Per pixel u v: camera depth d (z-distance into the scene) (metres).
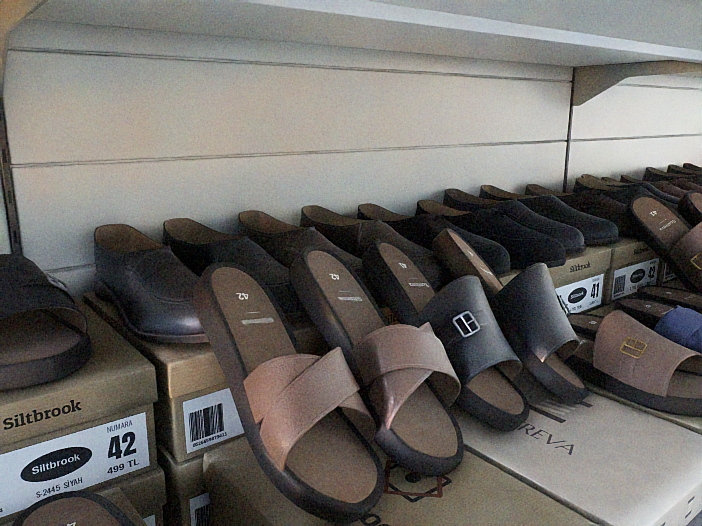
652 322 0.915
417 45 0.979
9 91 0.714
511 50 1.056
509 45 0.981
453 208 1.139
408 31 0.817
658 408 0.679
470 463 0.579
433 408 0.602
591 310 1.065
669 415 0.671
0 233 0.736
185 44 0.833
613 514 0.506
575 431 0.640
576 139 1.473
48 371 0.515
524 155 1.355
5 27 0.592
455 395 0.614
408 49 1.038
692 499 0.545
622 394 0.712
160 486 0.589
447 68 1.155
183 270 0.674
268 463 0.484
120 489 0.543
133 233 0.803
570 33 0.820
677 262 1.061
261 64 0.912
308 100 0.974
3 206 0.733
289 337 0.594
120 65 0.786
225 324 0.553
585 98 1.400
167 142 0.843
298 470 0.485
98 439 0.548
